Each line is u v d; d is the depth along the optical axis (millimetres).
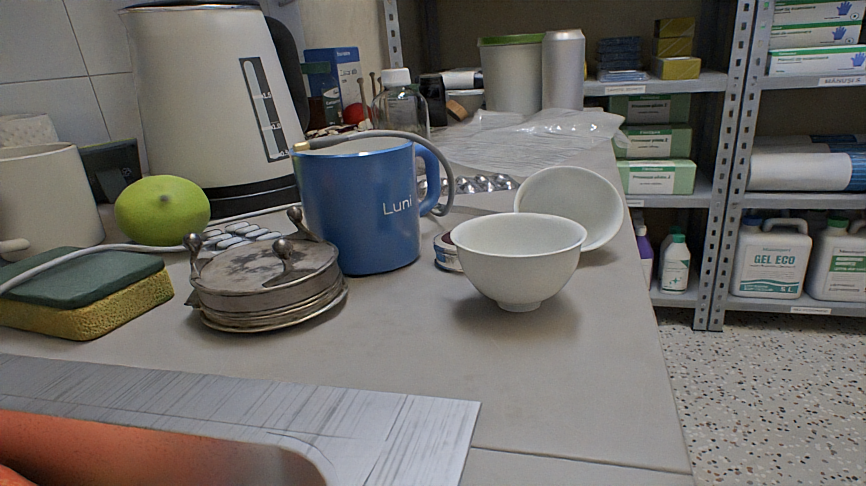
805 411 1351
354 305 320
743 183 1510
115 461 238
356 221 339
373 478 189
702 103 1858
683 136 1615
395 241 353
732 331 1720
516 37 890
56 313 293
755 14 1345
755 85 1400
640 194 1623
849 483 1136
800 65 1382
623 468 188
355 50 1057
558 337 271
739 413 1360
